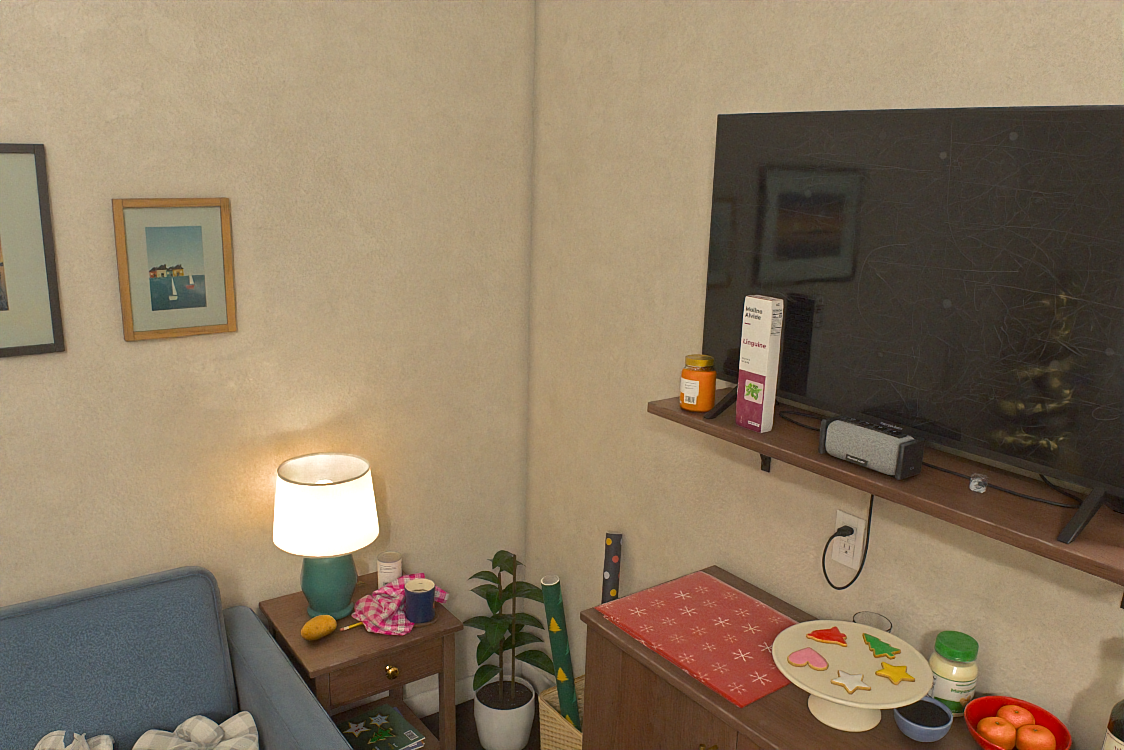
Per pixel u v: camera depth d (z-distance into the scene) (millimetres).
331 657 2078
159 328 2041
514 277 2622
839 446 1507
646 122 2145
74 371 1961
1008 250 1314
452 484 2652
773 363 1648
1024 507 1329
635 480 2357
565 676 2174
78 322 1944
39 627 1759
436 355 2521
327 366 2329
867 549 1735
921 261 1437
